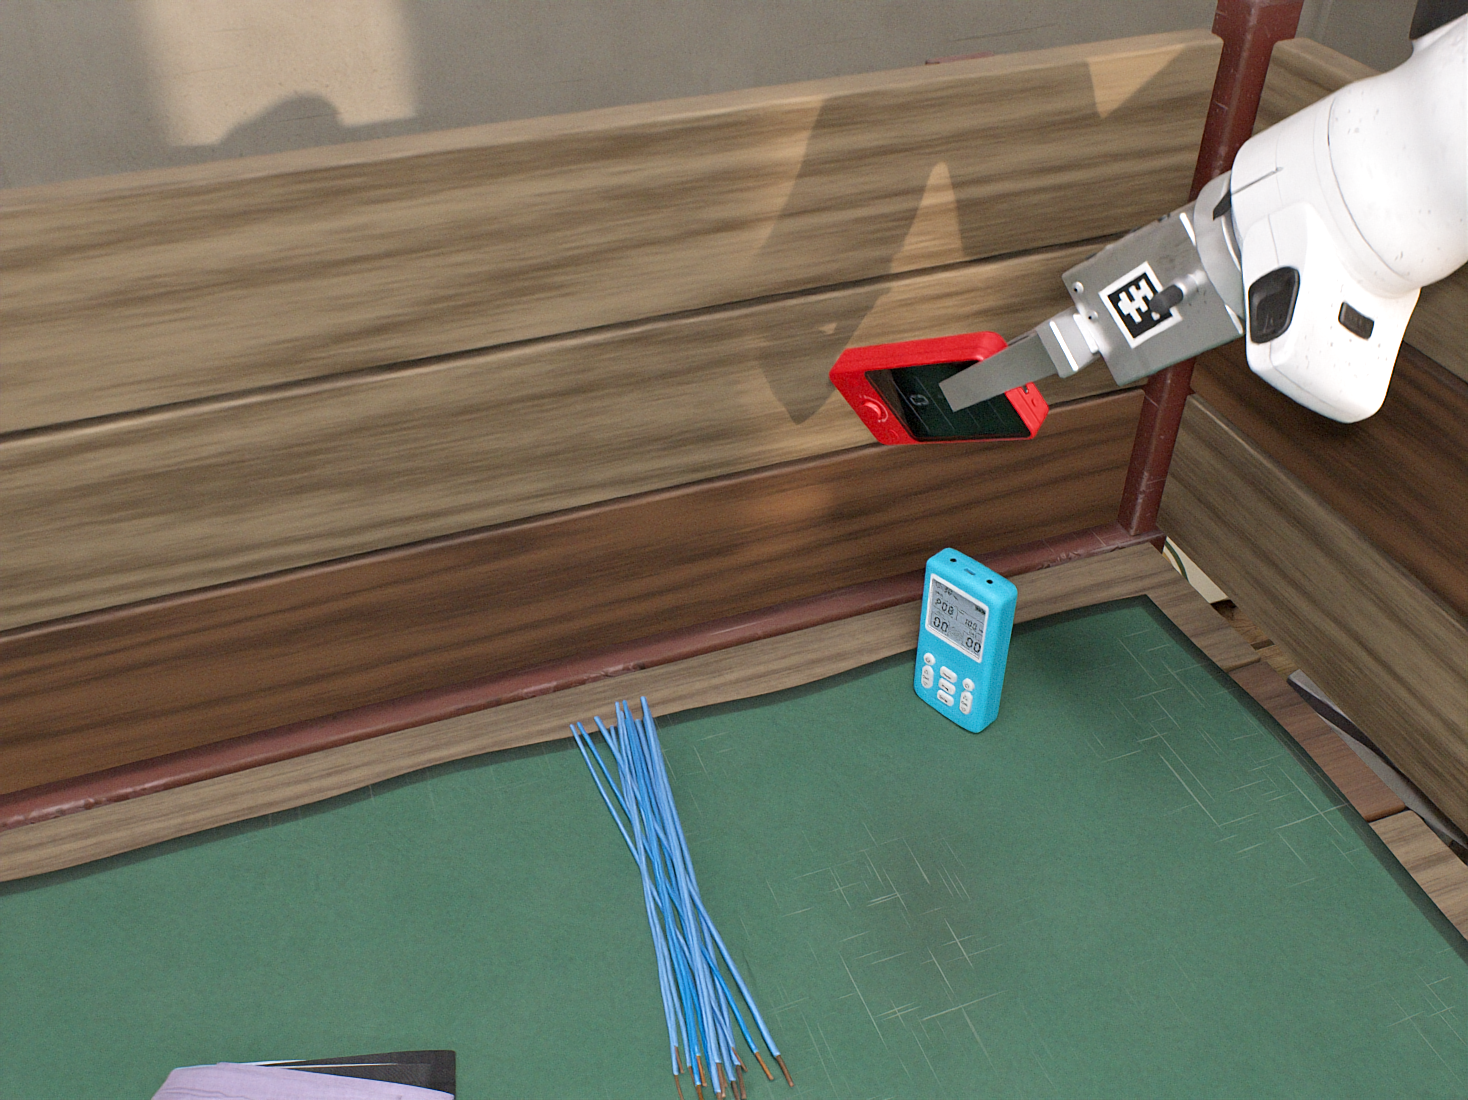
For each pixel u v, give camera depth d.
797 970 0.778
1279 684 0.961
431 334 0.768
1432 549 0.800
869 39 1.991
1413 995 0.762
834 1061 0.733
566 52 1.847
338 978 0.774
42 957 0.786
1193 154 0.881
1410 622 0.830
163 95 1.702
